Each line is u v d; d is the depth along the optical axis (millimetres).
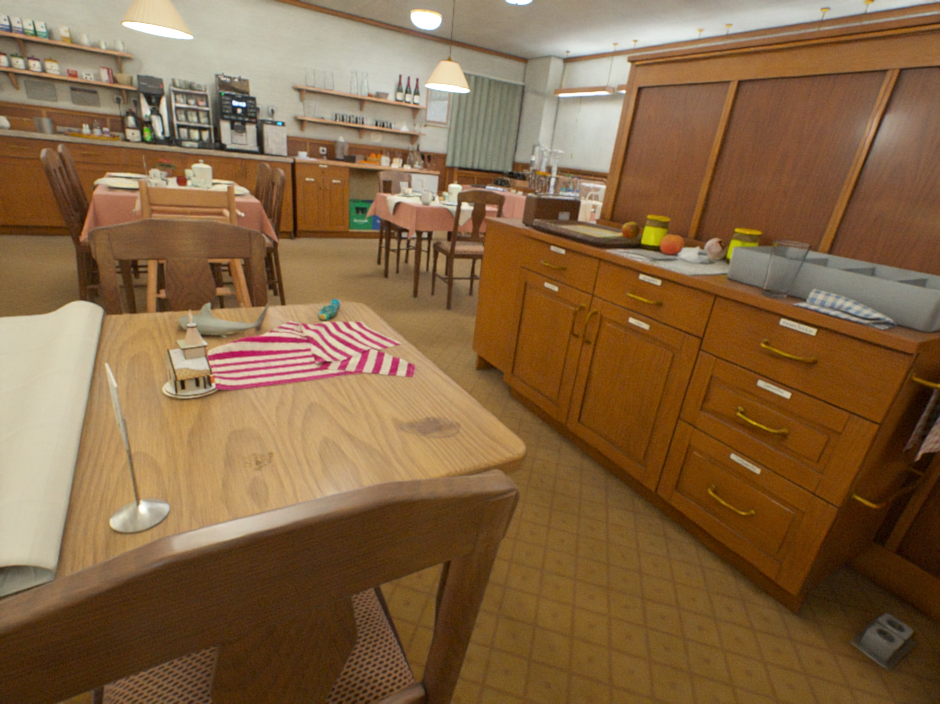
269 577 327
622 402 1853
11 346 876
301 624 388
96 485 583
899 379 1135
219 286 3203
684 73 1984
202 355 797
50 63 4573
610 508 1819
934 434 1223
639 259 1703
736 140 1852
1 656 260
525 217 2389
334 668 445
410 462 689
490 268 2613
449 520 394
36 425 626
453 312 3838
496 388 2657
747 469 1464
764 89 1752
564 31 5395
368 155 6454
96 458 628
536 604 1391
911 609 1532
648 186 2202
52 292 3293
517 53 6776
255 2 5275
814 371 1281
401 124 6528
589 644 1294
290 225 5683
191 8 5034
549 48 6268
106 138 4606
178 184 3226
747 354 1425
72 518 533
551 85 6816
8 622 256
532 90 7054
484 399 2522
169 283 1249
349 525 339
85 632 278
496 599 1391
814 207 1658
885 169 1490
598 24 4994
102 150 4606
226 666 370
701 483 1604
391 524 361
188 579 294
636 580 1512
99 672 298
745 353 1429
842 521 1331
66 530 517
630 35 5265
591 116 6484
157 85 4763
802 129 1664
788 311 1300
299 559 332
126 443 480
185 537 295
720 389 1511
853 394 1214
